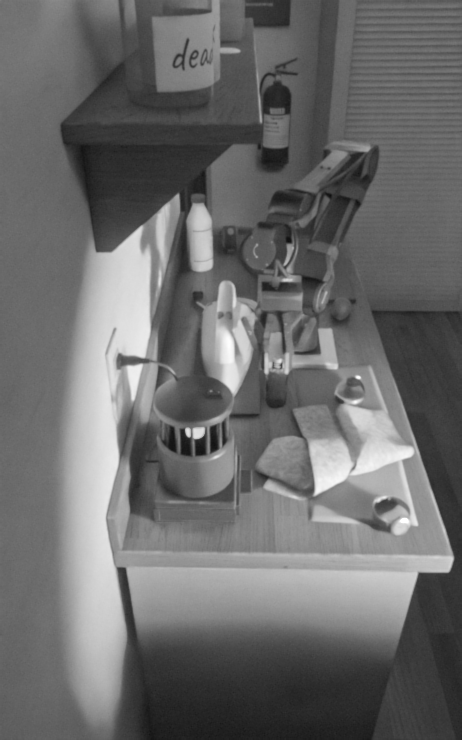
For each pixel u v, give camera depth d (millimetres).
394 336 3052
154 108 659
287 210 1021
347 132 2737
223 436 952
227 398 855
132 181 712
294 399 1160
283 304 976
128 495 920
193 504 891
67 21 639
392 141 2746
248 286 1540
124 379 965
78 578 701
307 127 3326
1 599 475
